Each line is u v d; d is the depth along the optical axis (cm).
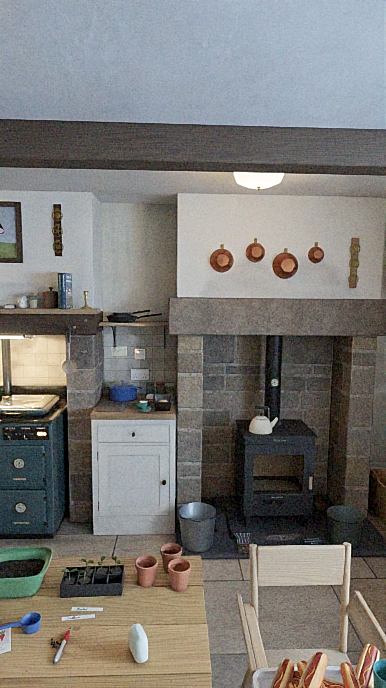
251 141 187.3
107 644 129.5
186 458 338.5
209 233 319.5
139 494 323.7
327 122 182.3
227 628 236.8
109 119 181.8
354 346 333.7
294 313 325.7
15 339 363.4
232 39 123.2
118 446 318.1
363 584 273.7
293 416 378.5
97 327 328.6
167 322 351.1
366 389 338.1
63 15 113.1
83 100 163.9
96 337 339.3
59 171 262.2
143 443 318.6
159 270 362.7
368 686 115.4
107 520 324.2
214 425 376.9
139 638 121.8
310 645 226.0
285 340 370.5
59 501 328.3
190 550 302.4
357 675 117.6
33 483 306.3
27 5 109.3
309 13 111.4
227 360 370.5
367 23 115.2
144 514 324.9
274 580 150.6
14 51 130.7
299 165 190.7
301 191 307.2
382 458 389.3
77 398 331.7
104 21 115.5
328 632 234.8
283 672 117.6
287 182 282.9
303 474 326.2
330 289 327.8
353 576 281.3
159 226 358.6
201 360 330.3
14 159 186.3
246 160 188.1
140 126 184.8
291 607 253.1
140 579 154.3
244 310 324.0
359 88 151.9
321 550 150.1
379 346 377.6
